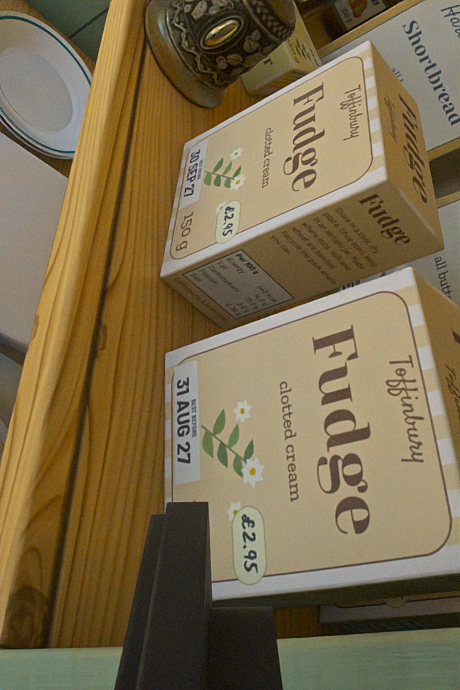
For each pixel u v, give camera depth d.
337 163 0.294
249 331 0.284
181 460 0.278
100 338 0.285
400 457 0.220
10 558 0.217
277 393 0.262
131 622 0.062
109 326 0.292
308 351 0.261
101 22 0.938
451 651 0.122
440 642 0.124
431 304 0.248
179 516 0.081
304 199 0.293
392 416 0.228
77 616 0.224
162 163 0.375
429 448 0.215
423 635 0.126
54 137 0.822
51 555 0.226
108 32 0.414
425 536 0.204
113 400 0.276
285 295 0.327
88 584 0.233
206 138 0.386
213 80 0.424
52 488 0.238
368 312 0.251
